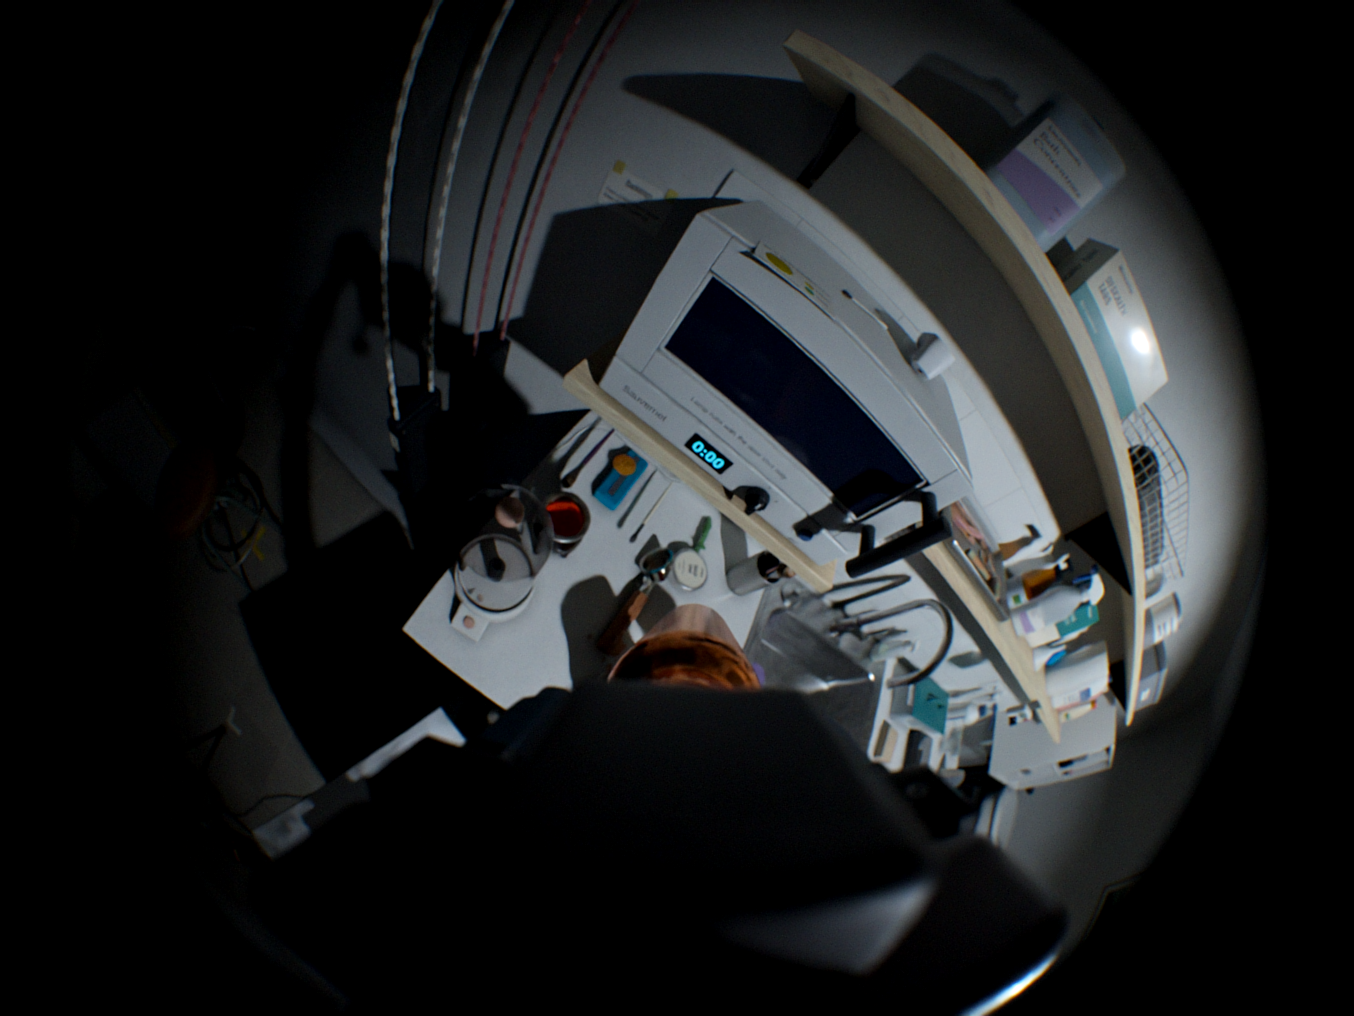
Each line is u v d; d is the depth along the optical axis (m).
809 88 0.245
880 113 0.171
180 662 0.495
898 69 0.189
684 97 0.342
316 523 1.137
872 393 0.299
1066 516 0.469
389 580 1.229
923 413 0.299
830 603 0.978
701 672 0.143
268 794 0.550
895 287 0.430
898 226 0.366
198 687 0.527
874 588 0.867
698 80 0.314
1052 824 0.767
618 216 0.530
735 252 0.269
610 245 0.576
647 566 0.770
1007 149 0.141
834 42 0.197
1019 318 0.345
